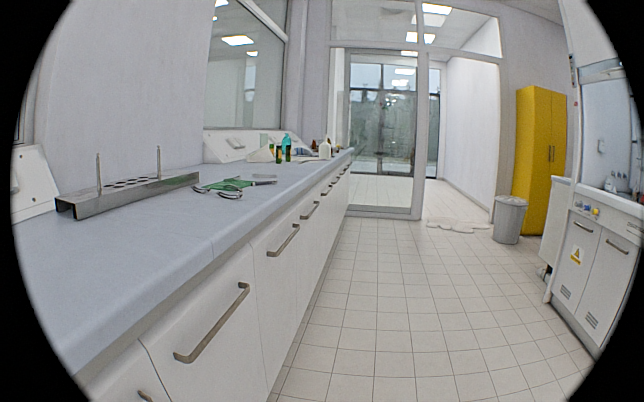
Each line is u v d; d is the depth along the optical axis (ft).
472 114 17.039
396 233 10.795
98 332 0.646
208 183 3.205
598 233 3.601
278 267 3.214
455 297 6.138
